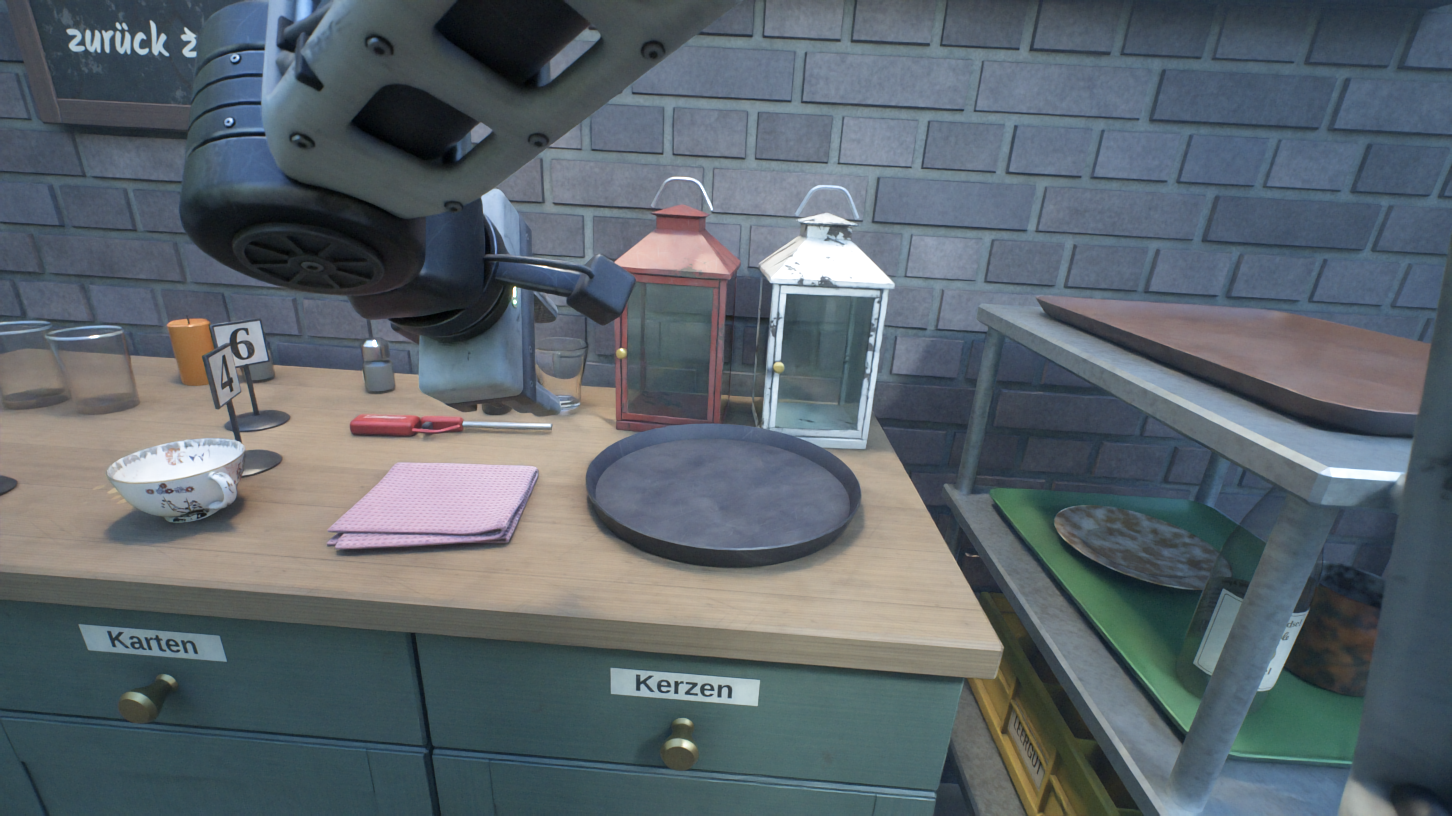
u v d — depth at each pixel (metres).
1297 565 0.375
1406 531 0.117
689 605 0.482
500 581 0.498
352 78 0.146
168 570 0.489
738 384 1.021
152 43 0.871
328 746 0.562
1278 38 0.815
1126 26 0.823
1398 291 0.918
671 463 0.714
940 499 1.073
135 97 0.897
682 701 0.524
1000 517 0.860
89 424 0.748
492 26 0.146
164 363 0.991
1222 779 0.475
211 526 0.552
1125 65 0.839
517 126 0.167
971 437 0.897
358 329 1.021
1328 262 0.906
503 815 0.584
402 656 0.523
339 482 0.643
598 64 0.150
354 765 0.567
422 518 0.561
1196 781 0.439
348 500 0.608
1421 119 0.836
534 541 0.557
